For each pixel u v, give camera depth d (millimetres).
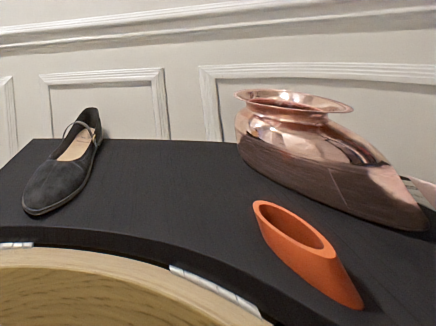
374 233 345
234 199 347
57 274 298
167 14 534
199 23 530
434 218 390
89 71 598
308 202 361
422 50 480
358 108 487
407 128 482
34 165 465
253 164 401
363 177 352
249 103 412
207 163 423
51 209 337
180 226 305
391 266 318
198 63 541
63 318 297
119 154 473
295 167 364
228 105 526
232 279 276
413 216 358
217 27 519
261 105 390
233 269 276
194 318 268
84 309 292
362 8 478
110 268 290
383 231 351
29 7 632
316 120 374
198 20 530
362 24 486
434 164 482
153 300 275
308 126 370
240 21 512
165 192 358
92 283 289
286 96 442
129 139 534
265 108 390
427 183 442
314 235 296
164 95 555
